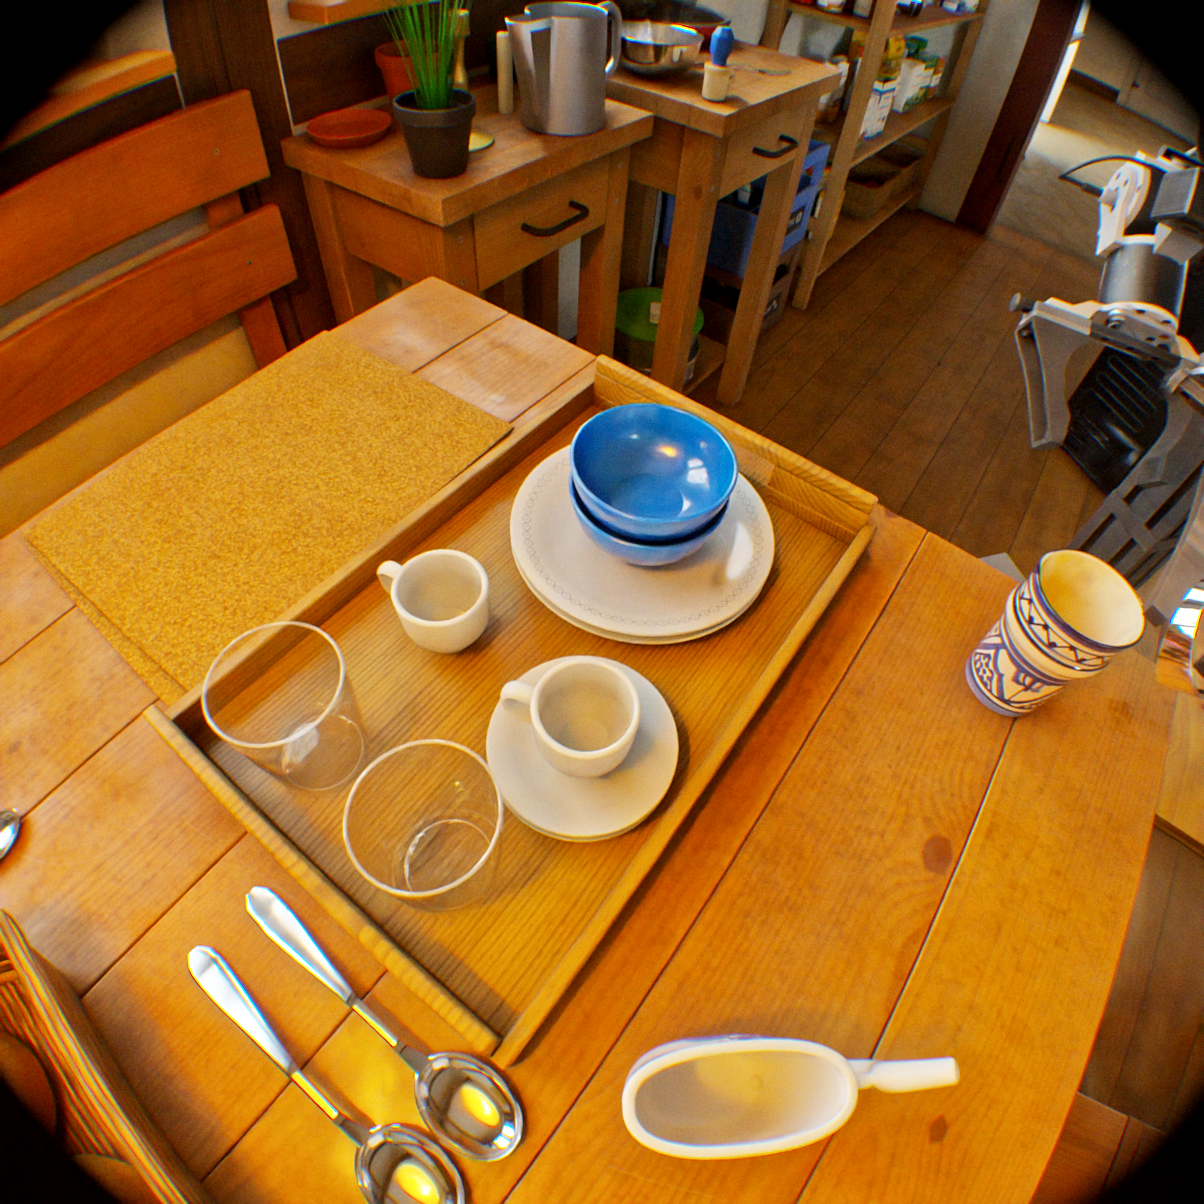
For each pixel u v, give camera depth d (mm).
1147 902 1123
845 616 511
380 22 858
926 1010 356
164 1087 304
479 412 603
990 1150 314
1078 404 1744
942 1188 303
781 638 485
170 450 550
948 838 416
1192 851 1183
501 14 1010
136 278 760
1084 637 376
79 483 878
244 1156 291
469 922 361
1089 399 1717
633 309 1556
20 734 404
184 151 719
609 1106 321
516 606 484
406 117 719
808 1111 275
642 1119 296
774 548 535
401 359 653
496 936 358
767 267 1498
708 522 444
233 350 980
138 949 341
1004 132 2369
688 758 427
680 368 1394
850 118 1681
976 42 2174
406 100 756
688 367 1609
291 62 795
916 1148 315
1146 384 1534
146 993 329
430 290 728
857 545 511
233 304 893
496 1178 299
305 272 1009
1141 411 1579
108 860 366
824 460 1737
